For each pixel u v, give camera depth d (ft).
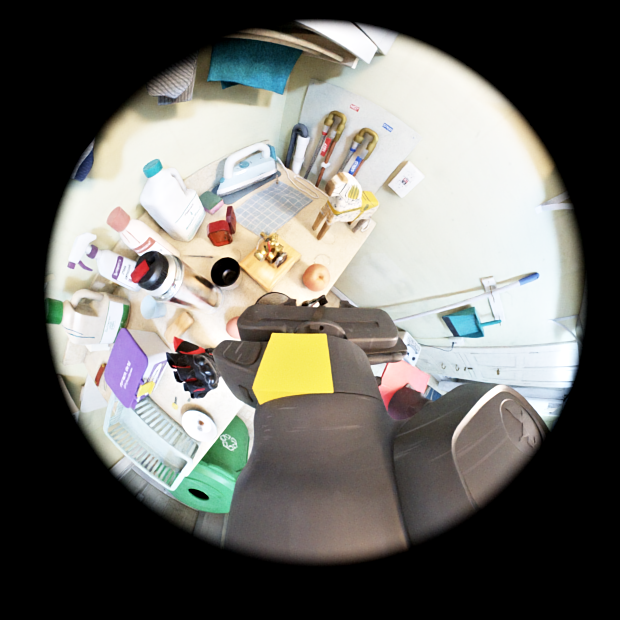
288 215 1.562
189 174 0.957
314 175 1.876
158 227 1.005
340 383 0.211
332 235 1.688
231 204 1.383
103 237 0.431
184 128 0.502
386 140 0.946
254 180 1.448
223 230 1.066
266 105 0.855
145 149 0.361
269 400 0.200
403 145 0.895
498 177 0.481
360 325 0.542
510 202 0.524
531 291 0.717
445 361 3.501
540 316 0.656
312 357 0.259
